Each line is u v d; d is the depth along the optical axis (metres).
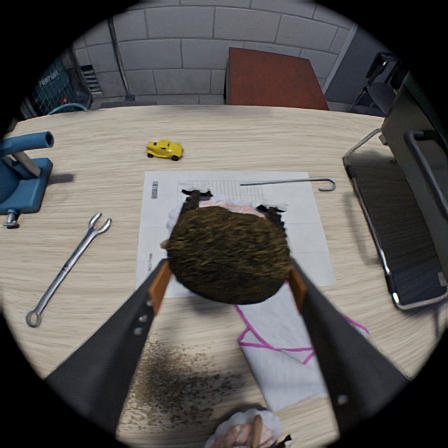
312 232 0.343
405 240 0.358
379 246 0.337
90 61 1.303
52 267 0.276
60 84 1.105
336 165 0.408
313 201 0.367
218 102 1.697
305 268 0.317
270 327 0.272
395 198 0.395
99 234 0.303
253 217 0.105
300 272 0.104
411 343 0.286
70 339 0.244
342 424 0.051
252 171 0.378
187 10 1.115
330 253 0.332
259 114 0.441
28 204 0.285
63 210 0.311
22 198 0.288
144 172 0.353
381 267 0.332
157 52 1.350
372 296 0.311
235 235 0.091
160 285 0.105
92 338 0.066
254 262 0.090
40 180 0.306
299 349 0.253
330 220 0.356
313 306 0.084
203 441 0.217
